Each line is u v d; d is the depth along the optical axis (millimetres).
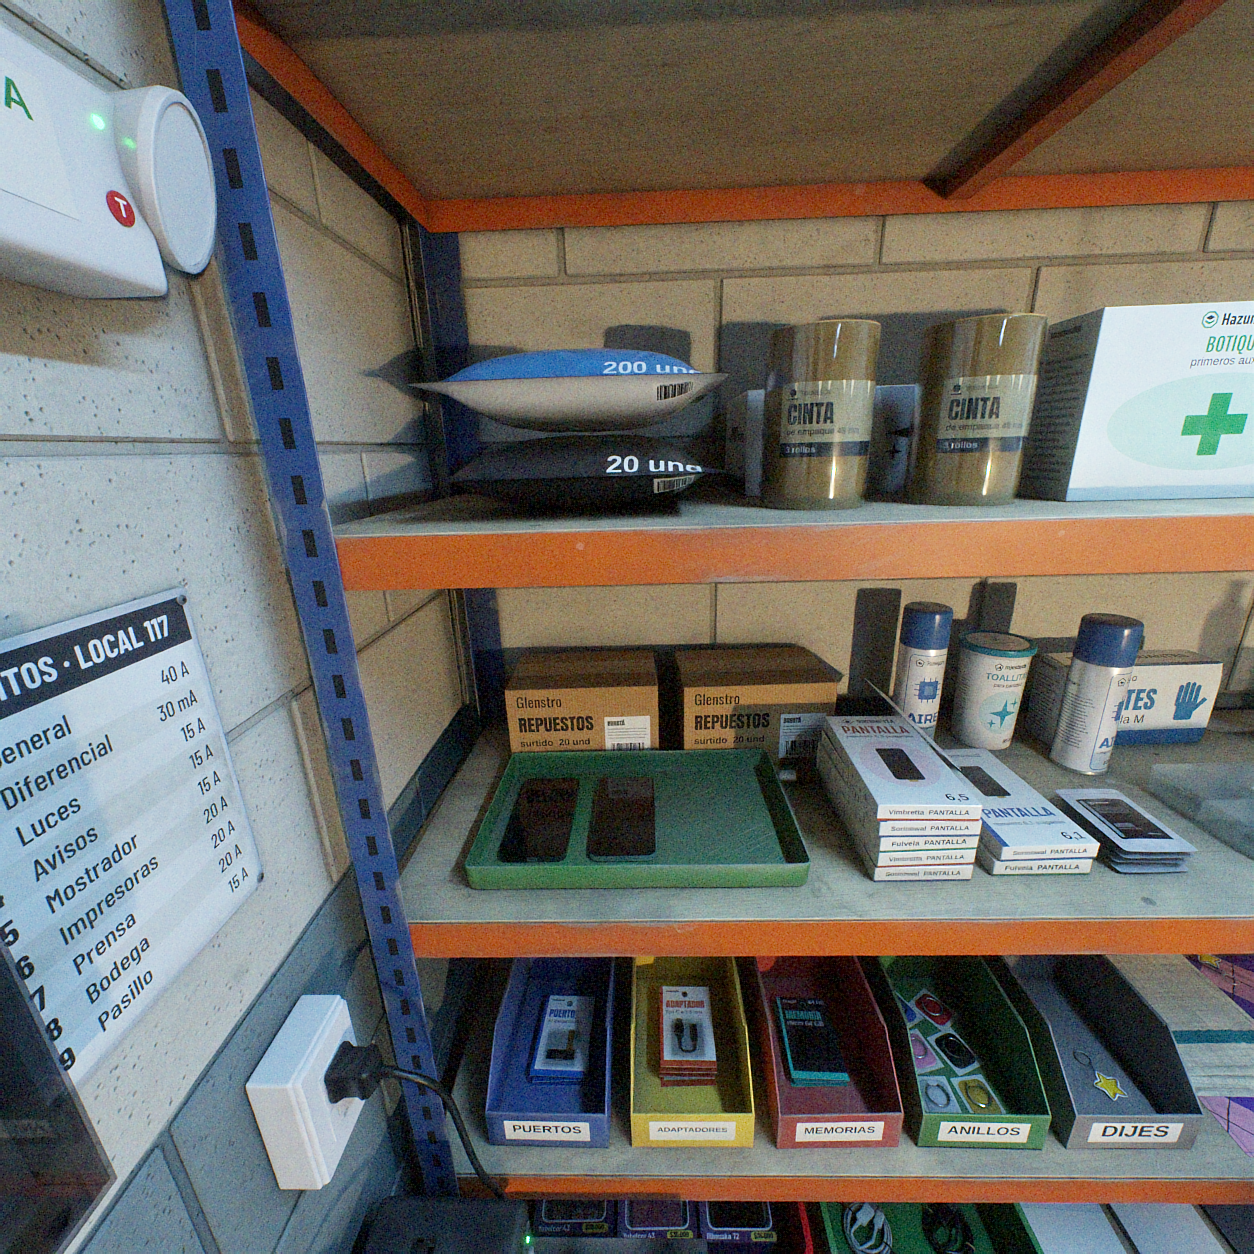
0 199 222
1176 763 745
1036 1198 631
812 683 731
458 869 593
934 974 849
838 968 834
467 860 563
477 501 670
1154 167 663
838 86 495
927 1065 731
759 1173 632
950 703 901
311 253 521
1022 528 404
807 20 417
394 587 427
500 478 445
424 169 618
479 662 882
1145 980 836
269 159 465
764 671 772
